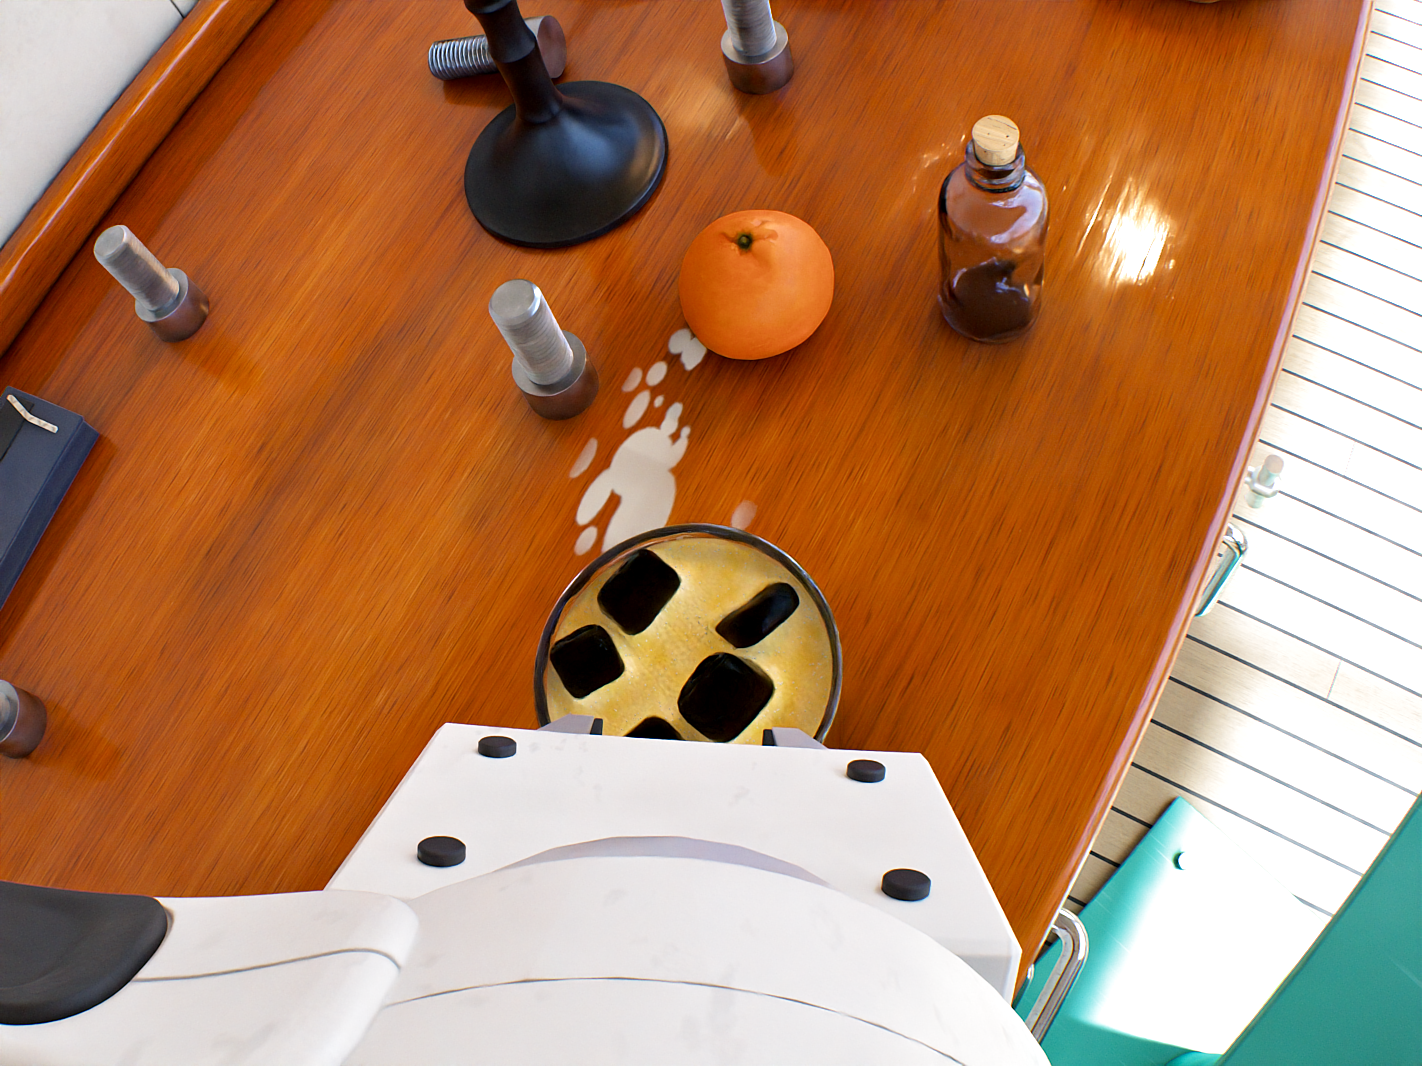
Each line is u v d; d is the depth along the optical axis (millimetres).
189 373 555
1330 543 1133
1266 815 1051
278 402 529
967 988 88
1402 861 401
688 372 466
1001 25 485
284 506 504
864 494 420
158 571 513
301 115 607
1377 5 1365
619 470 457
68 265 618
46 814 480
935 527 406
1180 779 1101
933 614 393
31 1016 86
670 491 446
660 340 476
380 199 561
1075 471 395
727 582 300
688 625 299
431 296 525
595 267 502
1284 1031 393
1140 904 1055
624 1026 72
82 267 616
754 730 280
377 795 435
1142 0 466
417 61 595
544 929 87
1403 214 1240
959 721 375
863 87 495
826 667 282
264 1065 74
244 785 455
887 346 441
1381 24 1351
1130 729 355
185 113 642
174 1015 84
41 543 544
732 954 81
